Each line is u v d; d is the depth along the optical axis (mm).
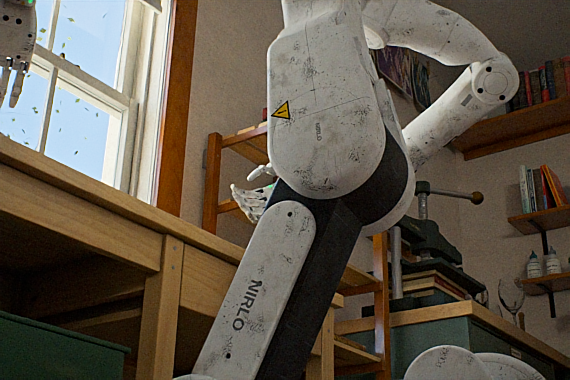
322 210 1076
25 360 1124
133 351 1757
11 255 1533
